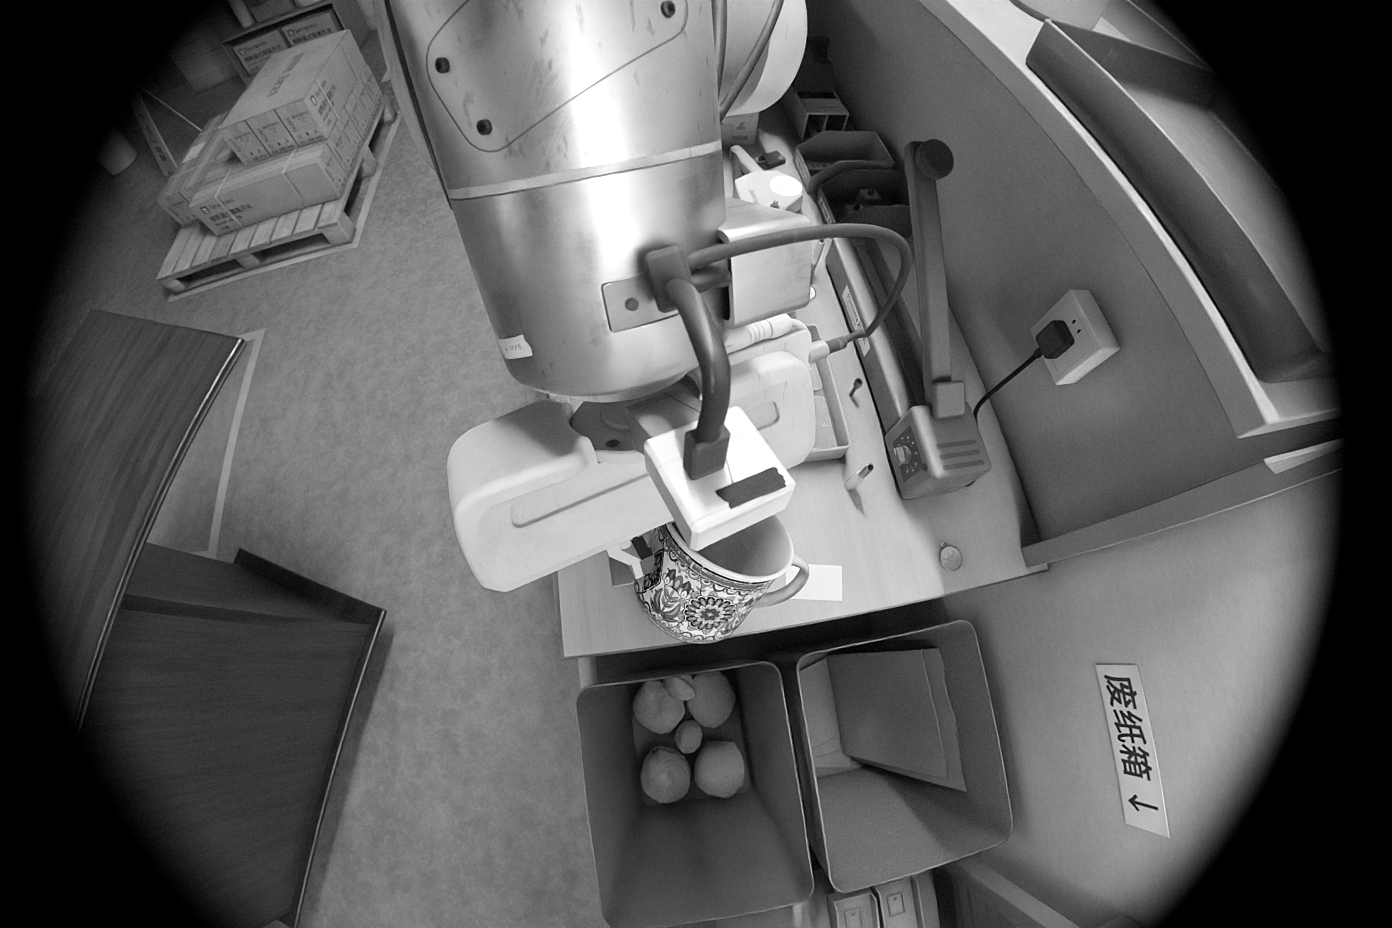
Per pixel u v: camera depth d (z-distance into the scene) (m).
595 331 0.145
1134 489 0.445
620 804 0.870
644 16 0.096
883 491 0.632
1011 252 0.586
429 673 1.218
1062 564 0.570
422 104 0.114
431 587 1.305
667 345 0.156
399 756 1.132
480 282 0.151
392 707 1.180
